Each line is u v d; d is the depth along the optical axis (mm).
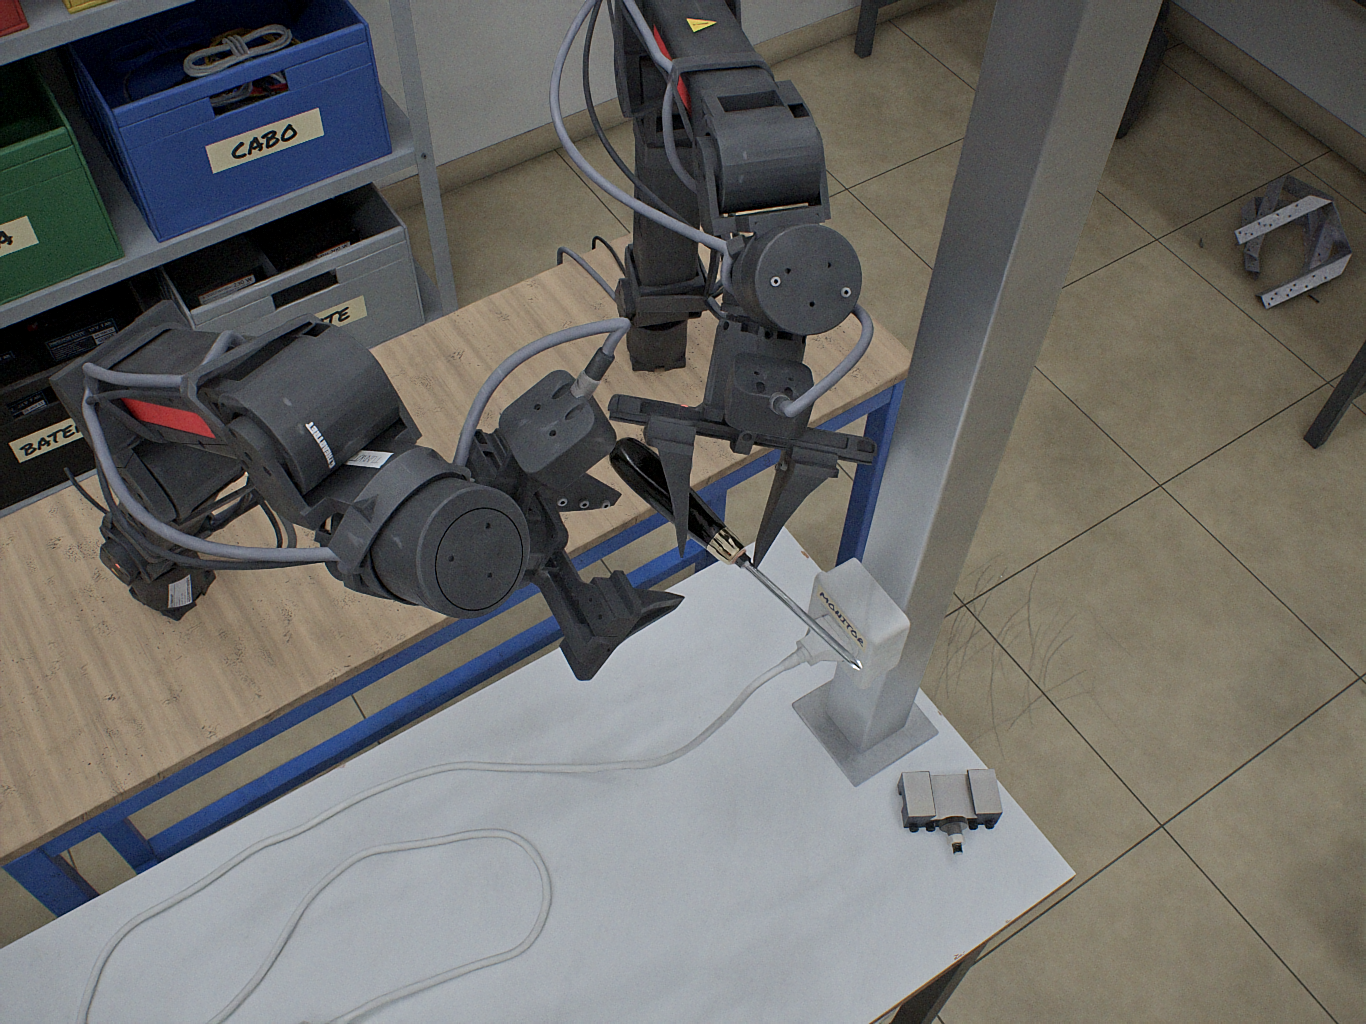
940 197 2697
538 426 664
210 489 830
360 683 1145
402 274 2198
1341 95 2756
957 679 2042
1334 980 1778
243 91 1917
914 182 2722
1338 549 2204
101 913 998
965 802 1054
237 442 607
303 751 1942
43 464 2044
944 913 1016
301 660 1119
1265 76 2890
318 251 2295
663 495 856
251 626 1137
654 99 991
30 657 1113
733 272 778
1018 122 587
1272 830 1906
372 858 1030
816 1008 972
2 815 1029
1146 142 2822
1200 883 1857
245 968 977
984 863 1041
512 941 995
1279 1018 1747
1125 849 1885
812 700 1116
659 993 975
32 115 2014
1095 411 2369
